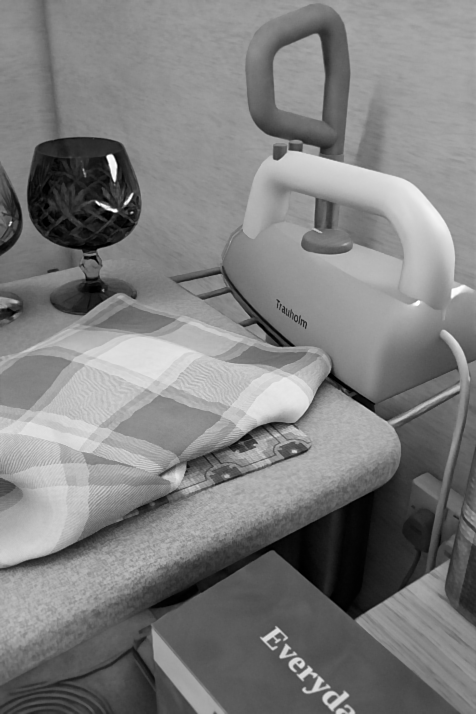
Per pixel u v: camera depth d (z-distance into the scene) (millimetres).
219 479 406
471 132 819
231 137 1203
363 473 427
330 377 532
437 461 1012
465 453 963
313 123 828
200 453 406
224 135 1218
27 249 1890
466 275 880
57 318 581
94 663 1313
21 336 553
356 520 1012
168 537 368
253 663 291
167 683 312
